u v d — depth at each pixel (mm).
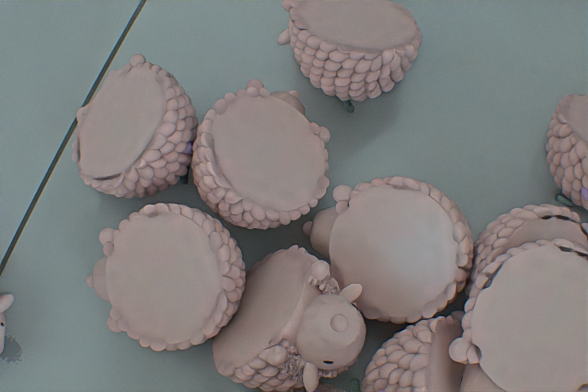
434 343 287
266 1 413
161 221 318
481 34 403
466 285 327
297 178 336
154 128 324
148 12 413
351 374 345
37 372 349
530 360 266
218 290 307
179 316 314
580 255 272
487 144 381
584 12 406
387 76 344
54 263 367
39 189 380
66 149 387
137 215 325
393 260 321
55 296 361
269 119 343
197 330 310
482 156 379
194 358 350
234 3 413
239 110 336
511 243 306
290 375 298
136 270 323
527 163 377
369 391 293
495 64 396
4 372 349
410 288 317
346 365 303
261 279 332
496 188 373
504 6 408
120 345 352
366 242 327
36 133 391
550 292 271
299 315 293
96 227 372
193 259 312
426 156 380
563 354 263
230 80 397
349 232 331
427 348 281
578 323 265
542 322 269
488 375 269
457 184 374
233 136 328
